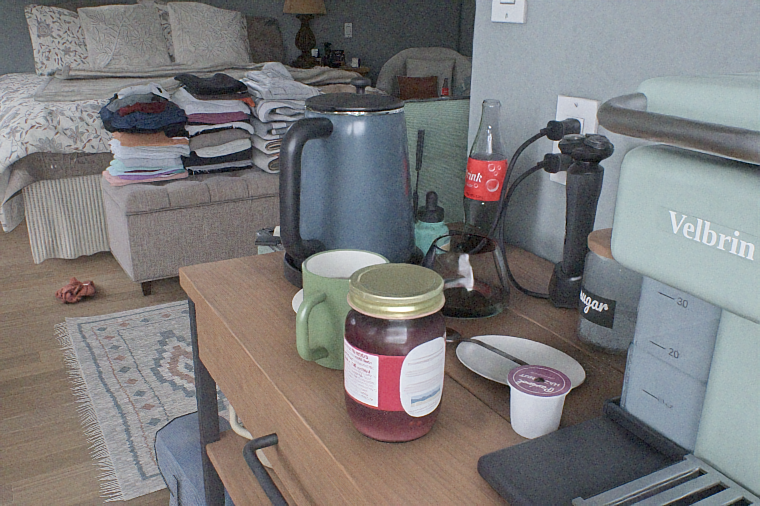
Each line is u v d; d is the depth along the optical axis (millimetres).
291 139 736
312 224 822
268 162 3075
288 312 781
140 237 2817
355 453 540
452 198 1234
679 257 332
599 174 755
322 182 803
